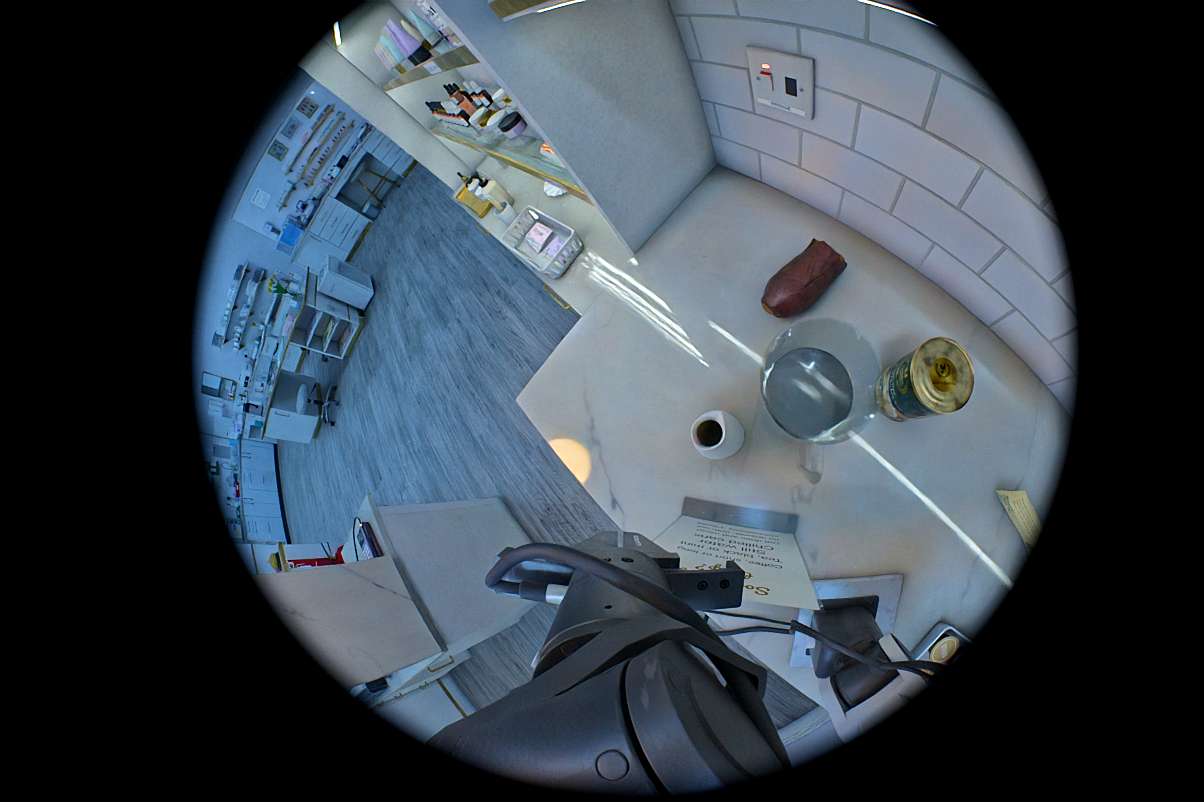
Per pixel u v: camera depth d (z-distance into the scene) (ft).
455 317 6.880
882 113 0.735
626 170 1.382
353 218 11.040
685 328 1.586
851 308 1.305
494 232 3.205
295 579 1.491
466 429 5.847
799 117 1.044
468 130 3.456
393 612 2.032
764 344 1.423
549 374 1.810
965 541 0.810
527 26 0.671
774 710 2.601
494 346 6.107
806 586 0.641
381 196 12.584
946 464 0.958
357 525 2.979
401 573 2.537
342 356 8.841
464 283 7.099
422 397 6.662
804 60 0.757
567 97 0.952
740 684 0.212
